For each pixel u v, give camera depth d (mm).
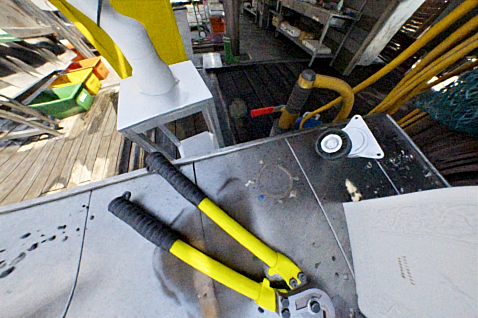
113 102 1520
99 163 1101
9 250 131
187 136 1313
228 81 1830
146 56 351
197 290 133
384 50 2641
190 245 155
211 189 193
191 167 207
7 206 146
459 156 213
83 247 139
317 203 192
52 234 141
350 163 231
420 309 81
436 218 79
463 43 164
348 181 213
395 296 96
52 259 129
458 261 68
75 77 1485
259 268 148
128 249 146
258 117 1506
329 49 2108
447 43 178
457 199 70
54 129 1229
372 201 142
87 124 1321
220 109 1532
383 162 238
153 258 144
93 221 155
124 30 270
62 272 124
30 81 1078
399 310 91
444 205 76
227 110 1530
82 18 615
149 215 168
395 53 2443
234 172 208
